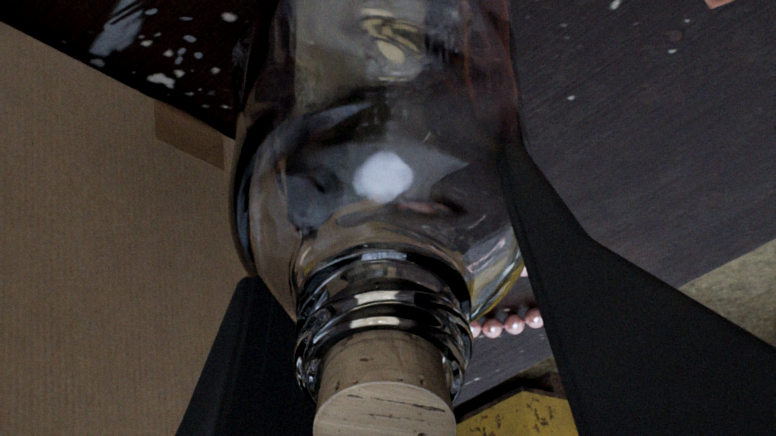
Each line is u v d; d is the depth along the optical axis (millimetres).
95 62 397
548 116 454
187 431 139
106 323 352
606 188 504
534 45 416
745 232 552
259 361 151
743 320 4378
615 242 546
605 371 111
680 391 104
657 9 408
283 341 161
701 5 409
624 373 109
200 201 405
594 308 119
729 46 430
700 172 502
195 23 386
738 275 4056
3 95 353
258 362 151
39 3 370
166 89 413
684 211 529
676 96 453
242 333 152
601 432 105
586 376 111
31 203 346
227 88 417
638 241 547
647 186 507
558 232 133
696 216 534
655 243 551
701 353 106
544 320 122
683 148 484
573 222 133
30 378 324
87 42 388
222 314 393
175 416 360
